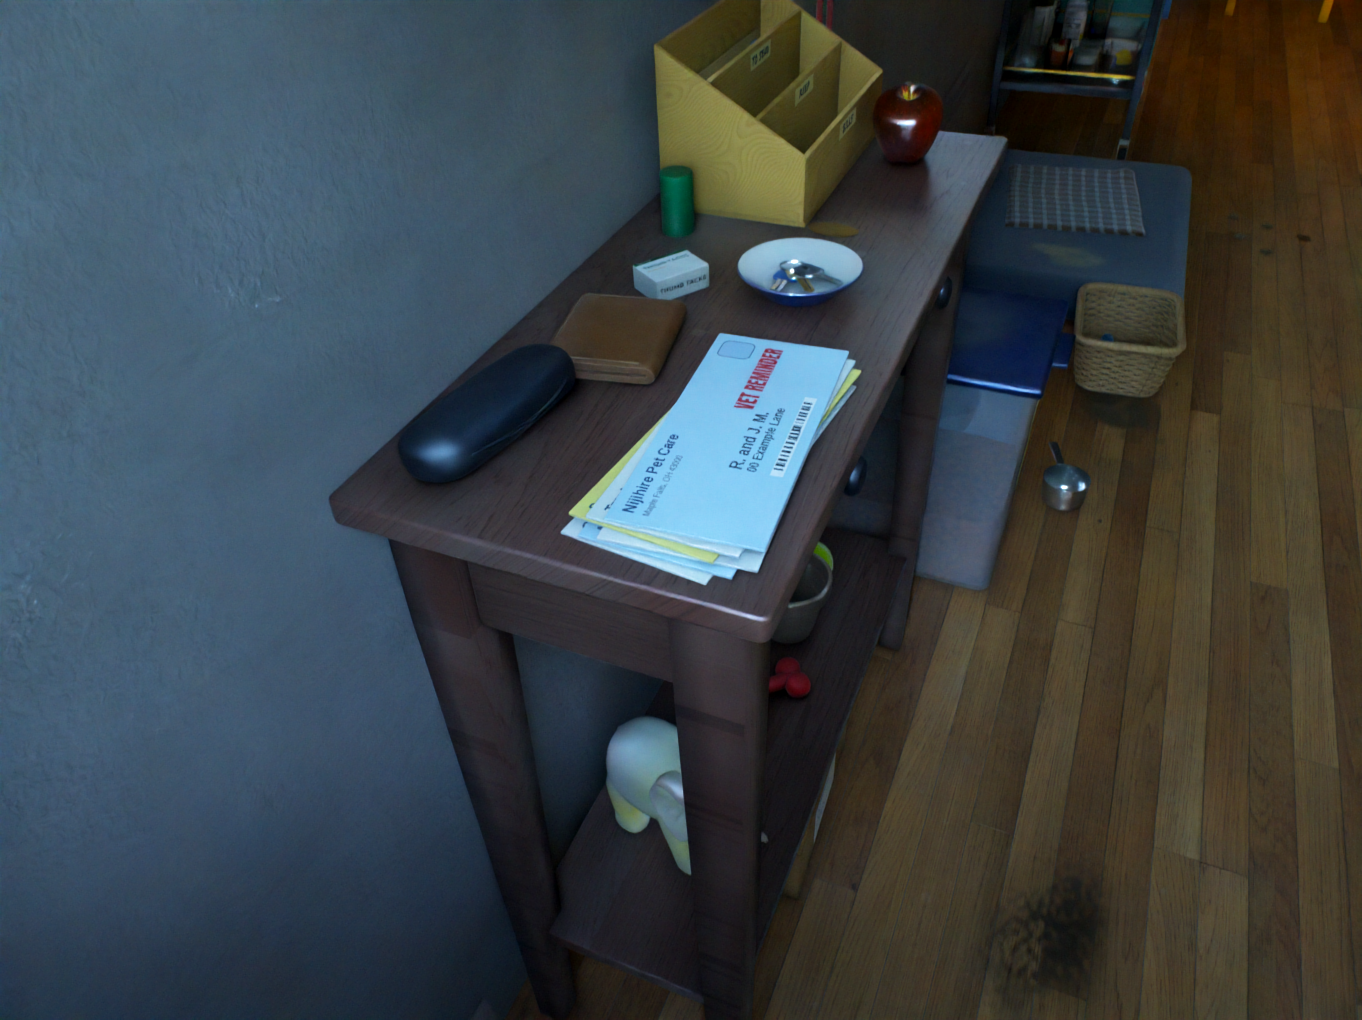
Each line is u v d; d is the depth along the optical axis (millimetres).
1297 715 1500
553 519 663
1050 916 1275
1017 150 2970
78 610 534
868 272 915
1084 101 3591
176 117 522
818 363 774
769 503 646
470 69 738
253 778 692
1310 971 1211
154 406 549
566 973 1163
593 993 1225
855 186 1067
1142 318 2281
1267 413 2092
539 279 895
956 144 1148
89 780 565
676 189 956
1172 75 3771
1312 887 1292
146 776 603
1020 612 1685
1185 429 2060
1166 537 1812
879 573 1480
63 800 552
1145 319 2281
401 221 704
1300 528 1816
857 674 1334
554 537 649
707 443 699
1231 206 2871
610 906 1096
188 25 516
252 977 740
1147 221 2563
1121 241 2482
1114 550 1791
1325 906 1272
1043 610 1686
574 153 902
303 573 692
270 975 760
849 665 1346
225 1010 720
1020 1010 1189
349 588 743
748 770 742
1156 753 1458
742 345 799
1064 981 1213
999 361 1501
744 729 696
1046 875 1320
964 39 2580
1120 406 2132
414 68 681
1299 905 1275
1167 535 1816
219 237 564
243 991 734
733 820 773
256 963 741
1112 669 1582
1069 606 1690
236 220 572
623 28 933
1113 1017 1179
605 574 621
